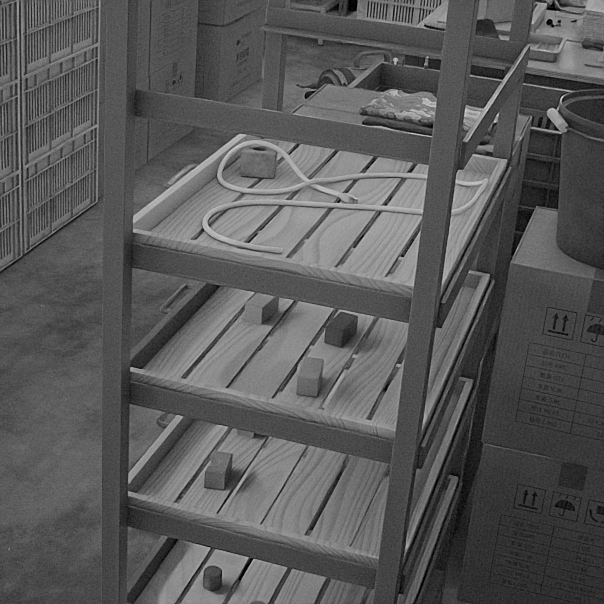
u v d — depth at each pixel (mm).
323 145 1401
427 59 3031
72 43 3801
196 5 4830
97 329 3348
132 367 1625
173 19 4634
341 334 1771
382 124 2332
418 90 3066
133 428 2891
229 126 1428
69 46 3793
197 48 5324
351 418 1546
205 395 1594
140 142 4550
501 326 2144
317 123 1393
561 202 2138
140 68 4423
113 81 1419
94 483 2668
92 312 3442
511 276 2102
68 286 3588
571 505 2233
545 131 2618
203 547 1972
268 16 1960
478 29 3389
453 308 1936
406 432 1480
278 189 1771
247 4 5487
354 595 1889
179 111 1440
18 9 3420
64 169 3932
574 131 2021
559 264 2107
